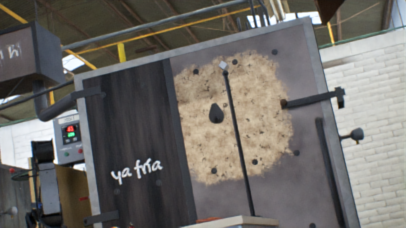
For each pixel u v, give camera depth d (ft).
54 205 7.672
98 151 10.301
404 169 26.406
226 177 9.727
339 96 9.465
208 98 10.045
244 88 9.940
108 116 10.382
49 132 30.518
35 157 7.524
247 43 10.075
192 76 10.180
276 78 9.852
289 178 9.502
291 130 9.638
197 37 48.664
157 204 9.896
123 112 10.334
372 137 26.966
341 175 9.325
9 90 14.890
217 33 47.725
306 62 9.792
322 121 9.556
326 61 28.057
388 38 27.613
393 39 27.554
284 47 9.921
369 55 27.672
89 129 10.414
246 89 9.929
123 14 41.556
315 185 9.393
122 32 18.776
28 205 17.820
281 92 9.790
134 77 10.411
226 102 9.963
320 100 9.573
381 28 45.696
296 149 9.563
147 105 10.261
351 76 27.674
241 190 9.634
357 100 27.413
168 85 10.235
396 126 26.817
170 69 10.281
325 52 28.138
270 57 9.942
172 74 10.258
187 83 10.176
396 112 26.947
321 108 9.598
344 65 27.844
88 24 43.015
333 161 9.401
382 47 27.596
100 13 42.316
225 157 9.792
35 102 14.420
